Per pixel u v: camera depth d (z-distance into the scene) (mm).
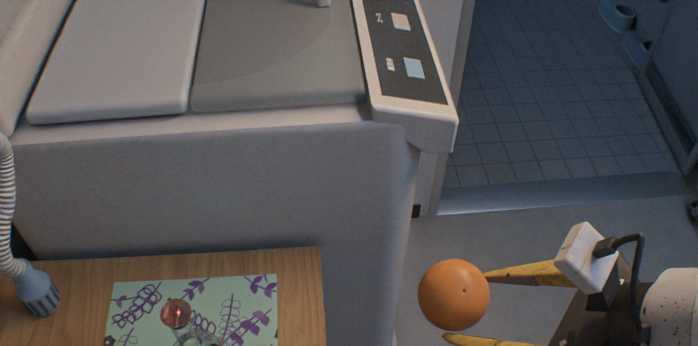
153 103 617
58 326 675
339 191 701
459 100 2172
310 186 690
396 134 638
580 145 2007
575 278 370
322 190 697
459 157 1970
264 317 687
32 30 664
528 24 2529
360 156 658
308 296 707
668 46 1999
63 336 666
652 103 2117
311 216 733
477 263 1679
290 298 706
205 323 681
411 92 642
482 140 2026
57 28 740
